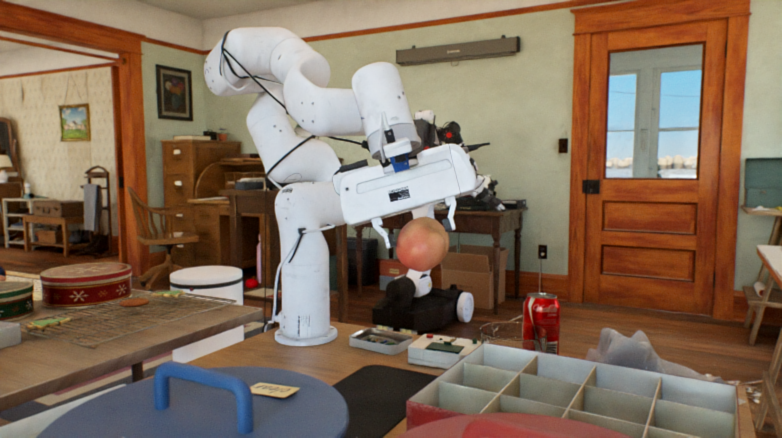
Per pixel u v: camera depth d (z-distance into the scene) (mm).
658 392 686
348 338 1134
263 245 4850
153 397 483
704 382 701
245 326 3740
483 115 4649
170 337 1081
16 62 7679
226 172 5547
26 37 6935
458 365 762
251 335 3541
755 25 3737
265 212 2643
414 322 3424
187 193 5394
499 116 4586
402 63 4902
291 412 452
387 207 810
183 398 480
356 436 665
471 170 810
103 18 5070
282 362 997
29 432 732
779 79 3698
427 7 4813
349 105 865
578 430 422
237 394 416
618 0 4102
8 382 865
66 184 7381
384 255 5199
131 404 470
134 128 5356
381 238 5200
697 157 3952
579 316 3998
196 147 5375
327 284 1125
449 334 3568
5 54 7782
